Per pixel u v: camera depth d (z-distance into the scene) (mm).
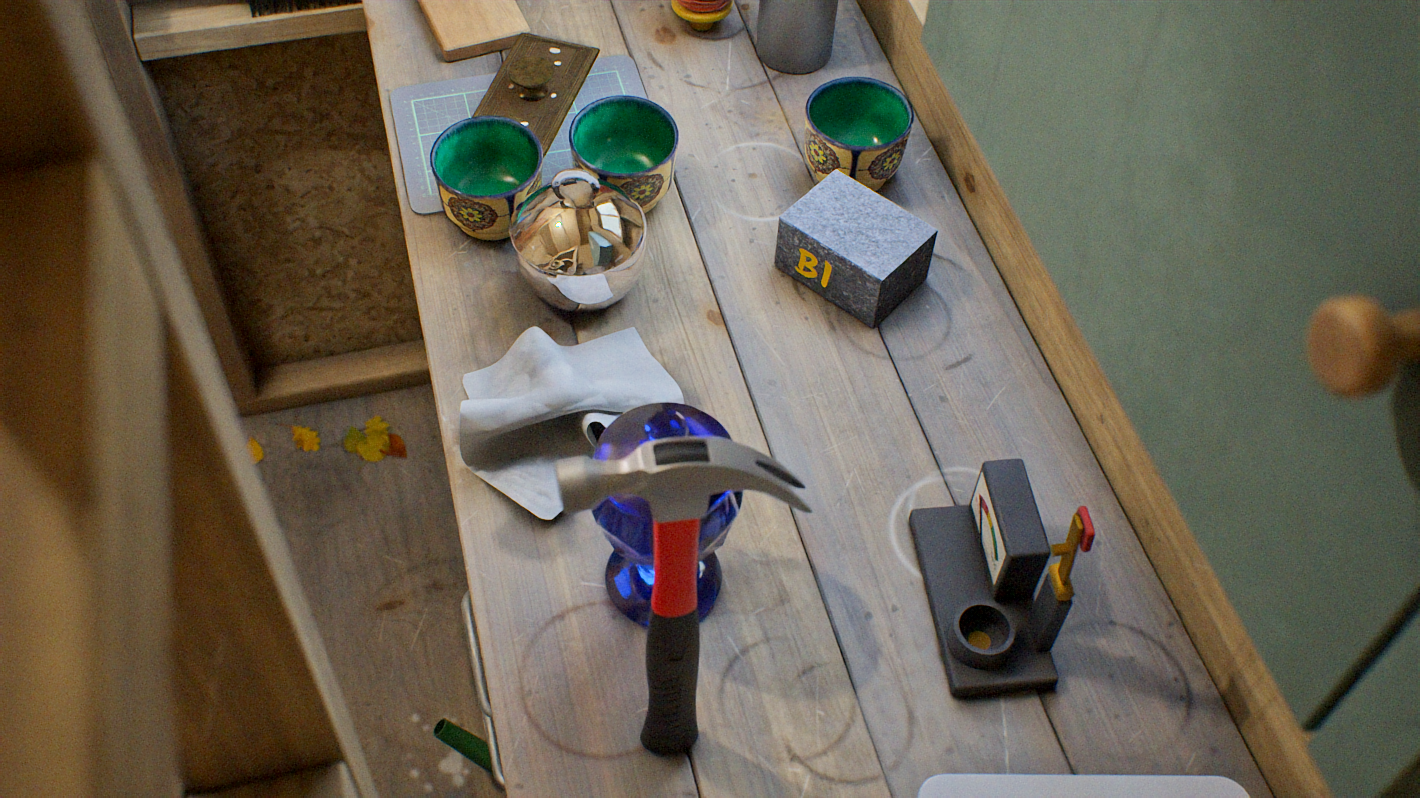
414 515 2083
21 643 245
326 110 1855
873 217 1187
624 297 1209
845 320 1198
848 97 1293
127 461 291
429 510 2089
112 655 251
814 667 999
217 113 1817
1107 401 1084
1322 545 492
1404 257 425
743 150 1324
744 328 1190
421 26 1427
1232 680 977
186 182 1844
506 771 948
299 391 2174
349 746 608
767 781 947
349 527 2069
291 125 1860
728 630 1016
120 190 336
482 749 1439
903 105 1265
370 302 2151
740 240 1253
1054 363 1165
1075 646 1013
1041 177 655
